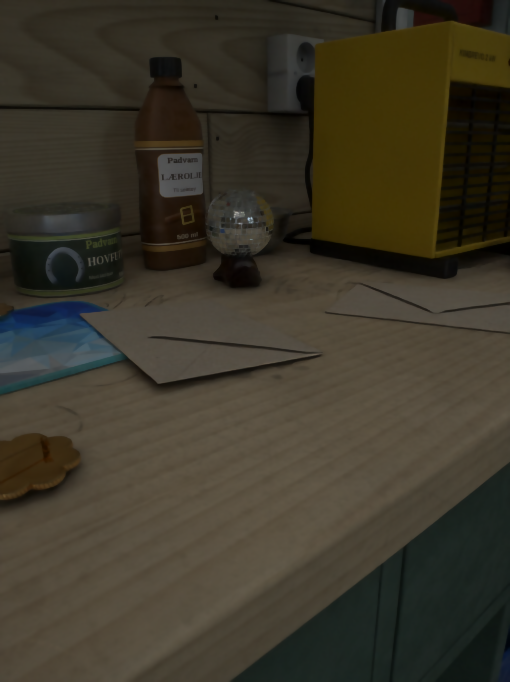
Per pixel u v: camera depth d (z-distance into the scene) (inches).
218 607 6.79
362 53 22.66
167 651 6.27
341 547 8.21
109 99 25.20
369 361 14.28
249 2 28.86
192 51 27.38
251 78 30.12
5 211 20.62
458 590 13.99
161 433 10.86
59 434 10.84
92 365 13.90
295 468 9.65
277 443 10.46
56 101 23.68
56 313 18.07
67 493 9.01
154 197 23.46
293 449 10.25
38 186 24.05
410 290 20.33
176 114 22.98
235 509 8.59
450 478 10.18
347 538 8.26
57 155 24.27
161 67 22.47
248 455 10.07
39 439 10.05
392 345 15.38
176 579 7.21
